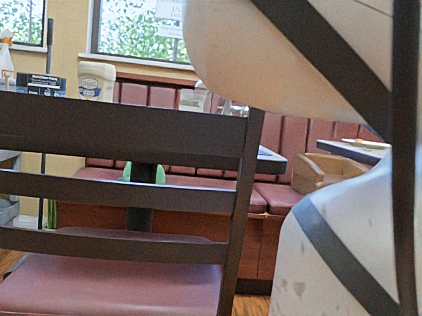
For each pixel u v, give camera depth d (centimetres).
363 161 108.9
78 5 185.8
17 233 55.1
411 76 9.4
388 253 17.0
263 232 159.3
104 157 68.0
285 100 19.2
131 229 106.1
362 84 16.8
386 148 142.4
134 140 50.1
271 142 194.5
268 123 193.7
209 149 51.7
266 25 16.8
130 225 106.1
